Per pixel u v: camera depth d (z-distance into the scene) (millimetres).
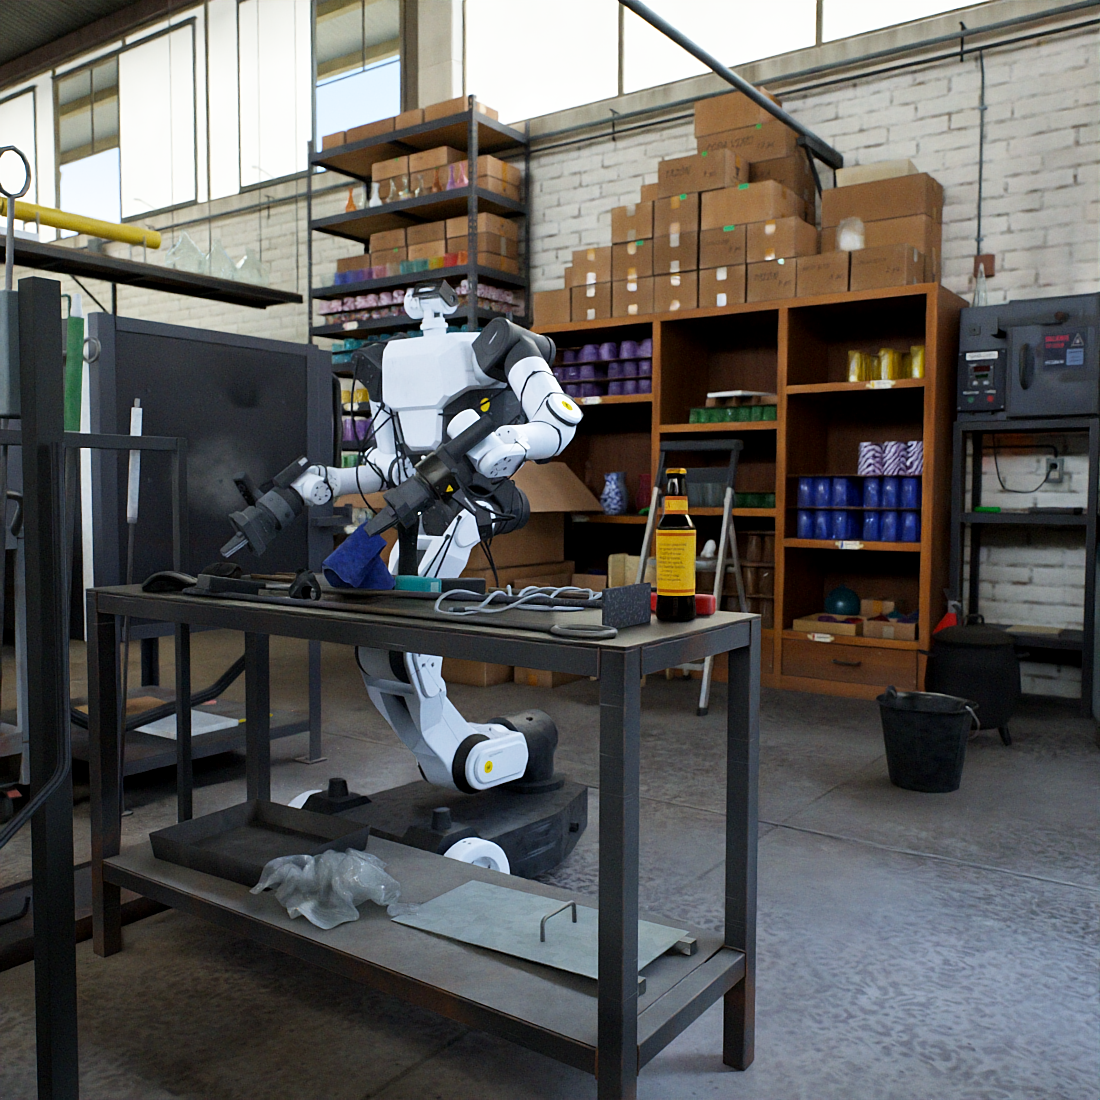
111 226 5755
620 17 5900
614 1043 1341
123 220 8776
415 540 1947
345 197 7186
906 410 4986
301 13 7410
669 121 5605
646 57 5838
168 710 3244
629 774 1324
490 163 5957
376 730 3977
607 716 1326
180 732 2301
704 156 4934
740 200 4847
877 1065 1676
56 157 9398
